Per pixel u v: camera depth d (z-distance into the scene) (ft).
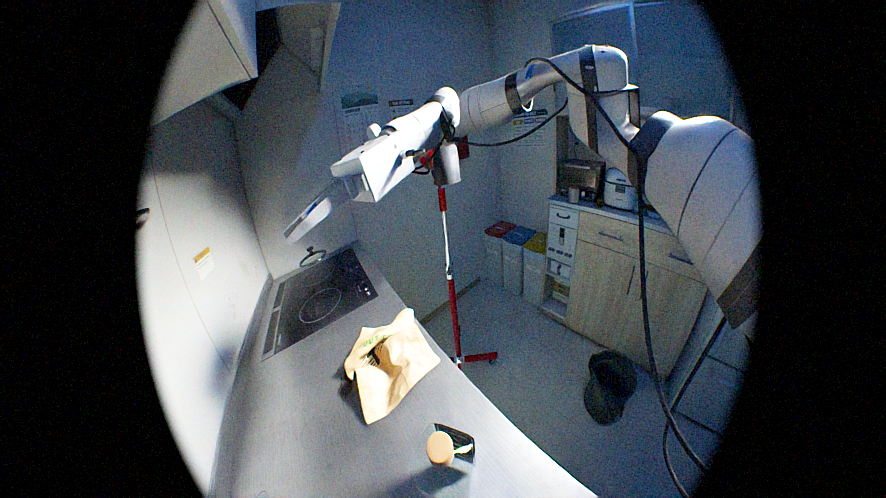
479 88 1.025
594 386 2.732
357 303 2.261
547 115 4.979
